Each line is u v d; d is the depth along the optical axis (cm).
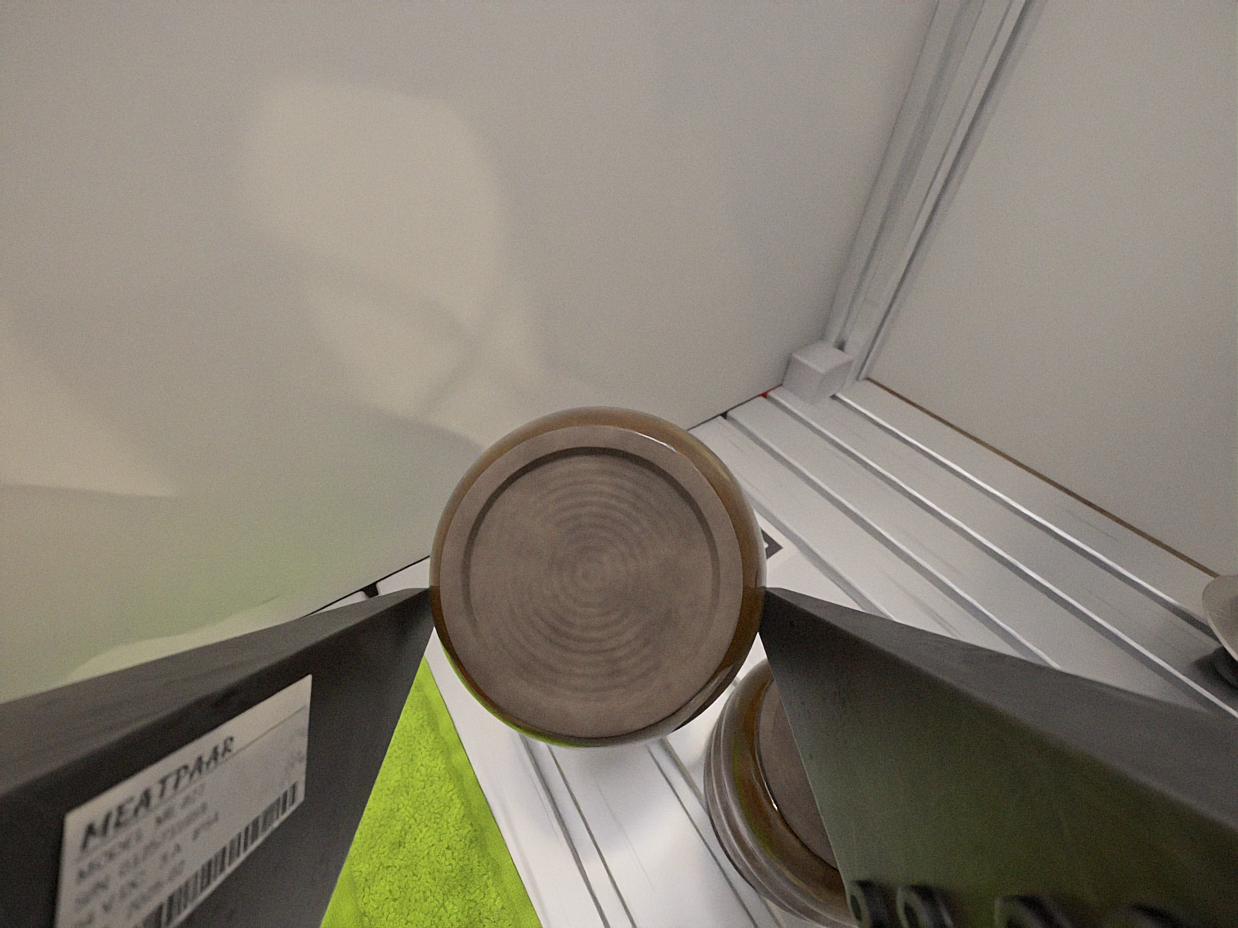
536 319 23.1
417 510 26.5
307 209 15.5
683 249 25.7
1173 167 23.0
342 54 13.7
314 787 6.4
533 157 18.4
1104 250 26.3
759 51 21.0
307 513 22.6
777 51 21.5
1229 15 20.0
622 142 20.0
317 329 17.9
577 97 18.0
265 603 24.5
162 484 18.2
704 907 18.1
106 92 11.8
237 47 12.5
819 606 9.0
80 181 12.4
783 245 30.2
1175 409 26.5
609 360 27.7
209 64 12.4
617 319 26.1
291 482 21.1
